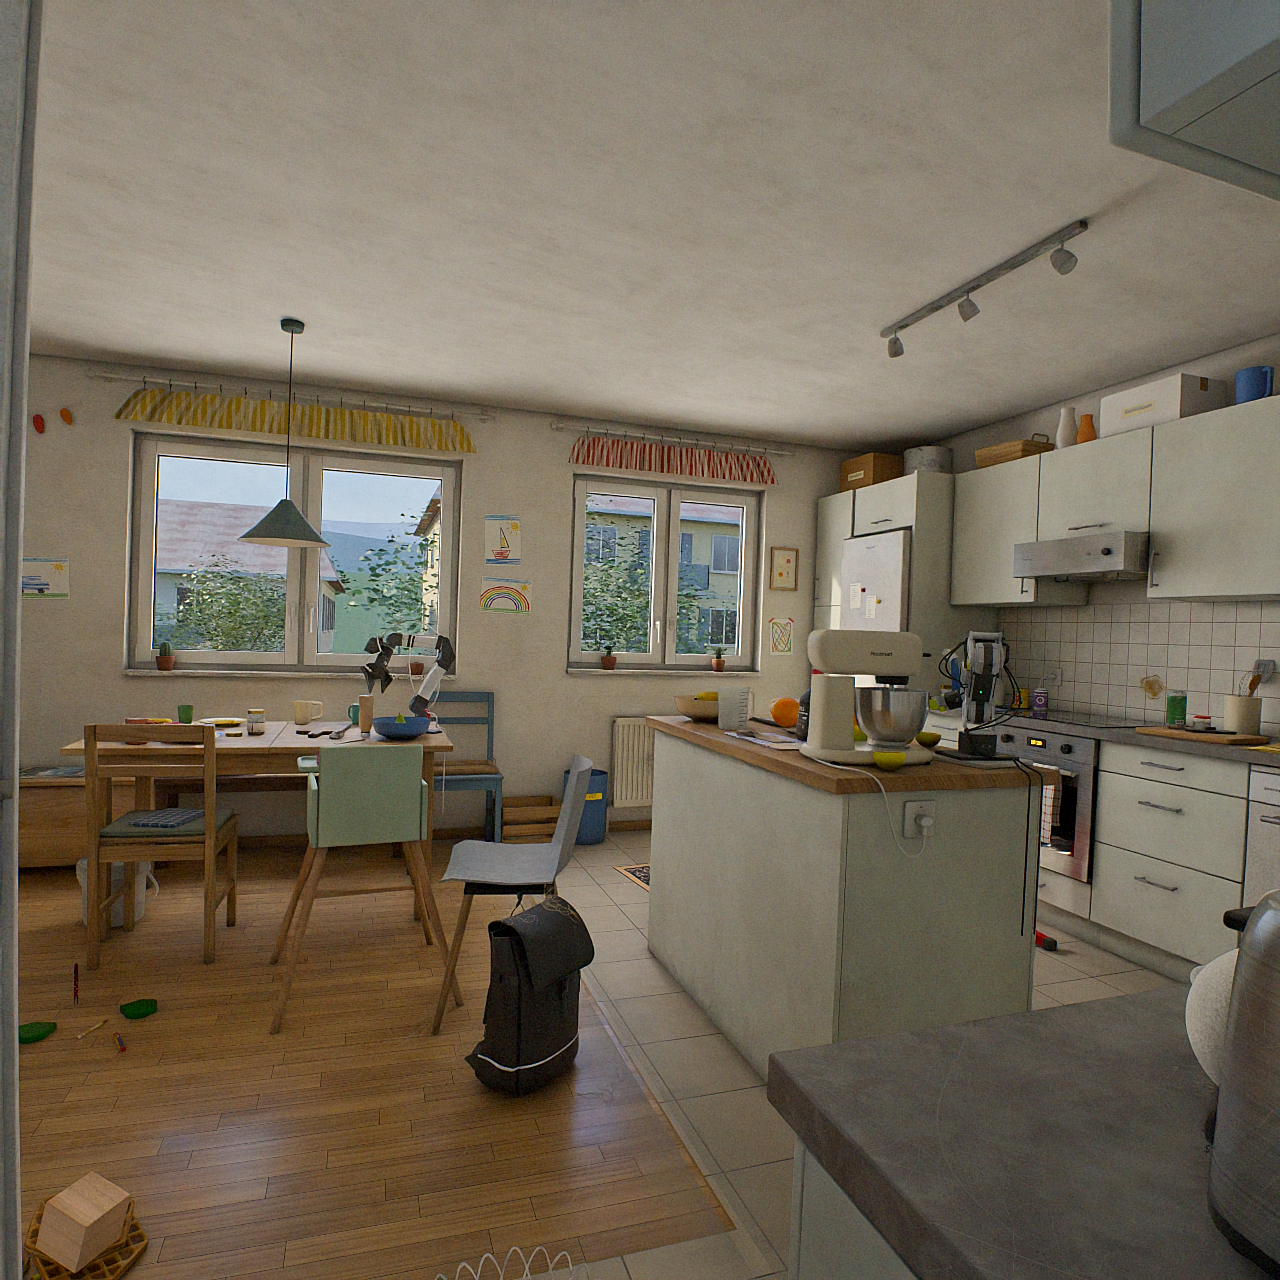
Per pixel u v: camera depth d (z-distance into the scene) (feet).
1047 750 11.289
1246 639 10.561
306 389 14.194
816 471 17.560
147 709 13.534
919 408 14.355
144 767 8.932
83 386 13.079
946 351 11.487
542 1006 6.871
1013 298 9.618
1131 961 10.231
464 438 14.830
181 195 7.861
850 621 15.758
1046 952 10.484
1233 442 9.688
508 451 15.386
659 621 16.610
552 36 5.600
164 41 5.707
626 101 6.287
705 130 6.624
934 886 6.489
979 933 6.655
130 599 13.686
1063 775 11.012
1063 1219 1.429
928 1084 1.876
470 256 9.062
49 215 8.286
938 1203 1.468
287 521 10.995
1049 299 9.596
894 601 14.451
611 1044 7.796
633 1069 7.355
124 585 13.368
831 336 11.102
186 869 12.705
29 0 2.817
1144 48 1.068
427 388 14.200
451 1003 8.530
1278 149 1.108
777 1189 5.777
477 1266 4.959
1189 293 9.229
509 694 15.532
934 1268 1.400
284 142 6.947
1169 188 7.128
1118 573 11.160
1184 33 1.012
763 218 8.014
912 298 9.753
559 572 15.778
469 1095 6.837
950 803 6.515
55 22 5.513
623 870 13.597
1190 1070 1.958
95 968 8.911
